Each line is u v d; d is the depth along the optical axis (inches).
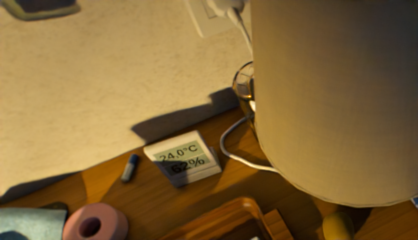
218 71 17.50
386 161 9.22
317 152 9.42
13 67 12.64
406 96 7.35
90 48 13.44
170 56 15.45
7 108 13.78
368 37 6.18
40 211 16.44
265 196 17.53
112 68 14.57
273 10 6.79
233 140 19.08
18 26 11.67
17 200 17.68
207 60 16.61
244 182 17.91
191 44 15.47
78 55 13.43
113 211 16.24
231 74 18.09
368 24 5.98
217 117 19.81
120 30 13.43
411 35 6.12
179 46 15.26
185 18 14.33
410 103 7.55
